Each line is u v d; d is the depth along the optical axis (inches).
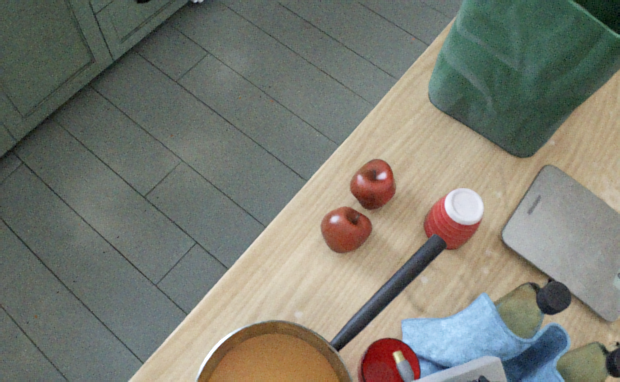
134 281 64.19
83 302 62.91
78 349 60.43
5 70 59.52
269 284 28.32
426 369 25.58
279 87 77.70
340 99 76.93
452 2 86.12
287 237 29.55
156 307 62.82
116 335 61.26
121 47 73.56
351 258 29.07
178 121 74.71
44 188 69.58
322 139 73.80
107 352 60.38
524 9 22.07
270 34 82.22
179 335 27.04
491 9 23.47
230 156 72.32
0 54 57.47
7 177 70.25
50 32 61.83
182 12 83.90
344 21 83.70
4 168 70.78
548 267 28.28
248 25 82.94
